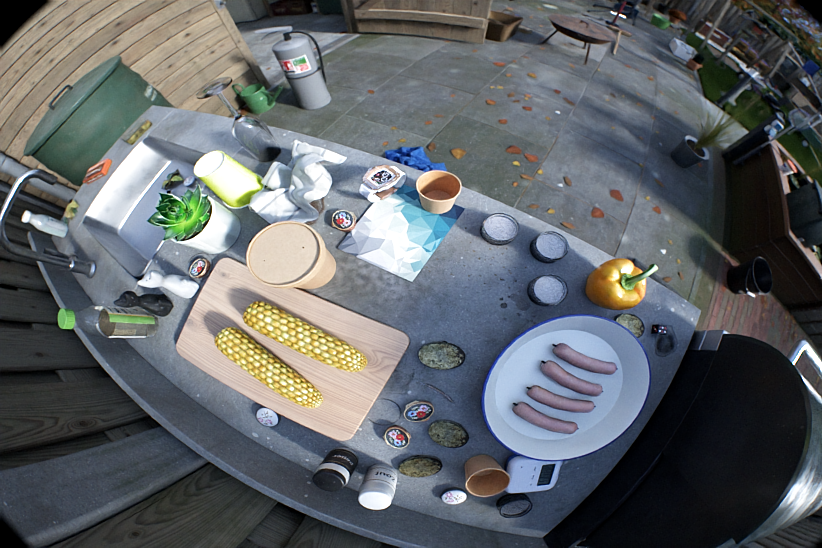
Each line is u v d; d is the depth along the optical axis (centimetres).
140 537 10.3
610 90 167.2
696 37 236.8
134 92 54.7
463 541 29.9
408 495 37.1
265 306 37.7
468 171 148.5
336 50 176.1
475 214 45.9
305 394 35.7
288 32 93.4
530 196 145.7
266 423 38.2
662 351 41.3
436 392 40.4
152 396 32.9
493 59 171.4
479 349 41.9
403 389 40.8
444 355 40.8
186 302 43.3
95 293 43.6
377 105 159.2
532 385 40.3
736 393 25.8
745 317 131.8
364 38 180.1
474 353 41.8
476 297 43.4
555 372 38.2
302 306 41.4
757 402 21.1
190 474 28.4
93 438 21.6
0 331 16.3
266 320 36.3
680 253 140.0
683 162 147.1
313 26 190.5
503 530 35.1
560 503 36.1
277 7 187.5
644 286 36.3
